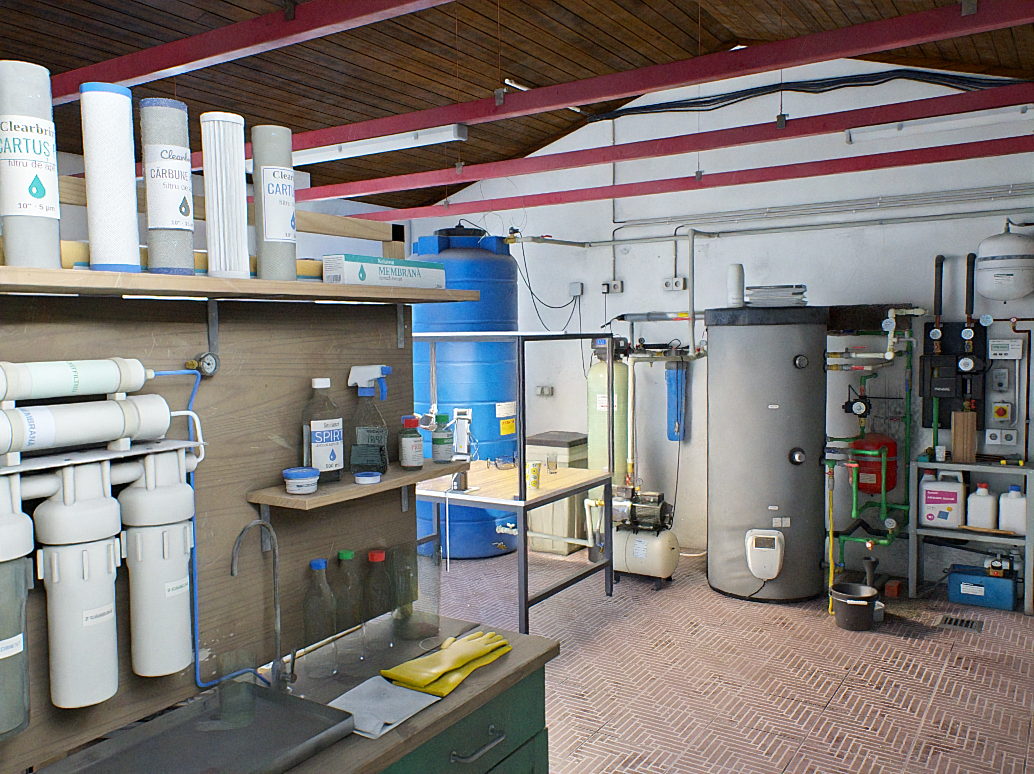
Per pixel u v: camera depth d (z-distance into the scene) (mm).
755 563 4778
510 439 6019
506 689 1706
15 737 1266
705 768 3093
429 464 1887
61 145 4754
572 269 6489
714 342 5019
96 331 1348
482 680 1644
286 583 1683
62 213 4832
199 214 1516
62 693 1234
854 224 5334
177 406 1470
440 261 5765
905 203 5234
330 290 1498
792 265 5613
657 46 5503
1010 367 4996
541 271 6637
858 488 5225
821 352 4889
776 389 4800
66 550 1217
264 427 1627
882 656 4111
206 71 4407
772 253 5677
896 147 5242
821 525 4976
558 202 5360
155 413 1337
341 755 1367
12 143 1081
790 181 5587
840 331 5372
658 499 5208
